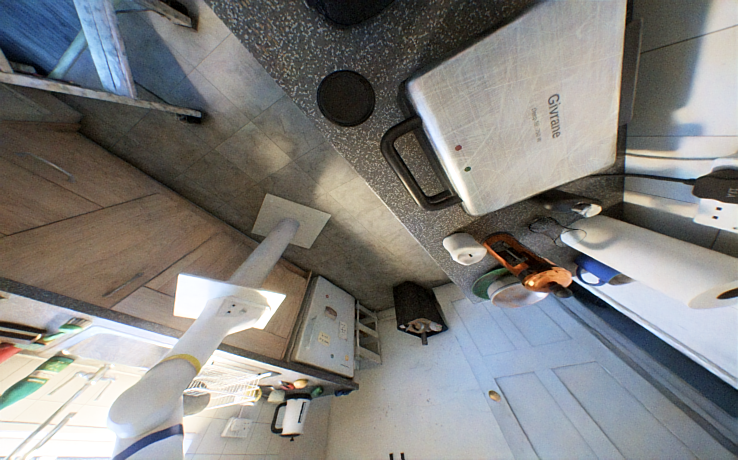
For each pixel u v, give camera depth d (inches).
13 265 24.13
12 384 30.02
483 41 7.67
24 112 32.65
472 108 9.04
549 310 55.47
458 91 8.62
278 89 37.77
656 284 13.31
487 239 19.08
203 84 36.88
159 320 31.38
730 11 7.84
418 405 56.63
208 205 53.03
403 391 61.23
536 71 8.28
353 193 52.36
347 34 10.06
